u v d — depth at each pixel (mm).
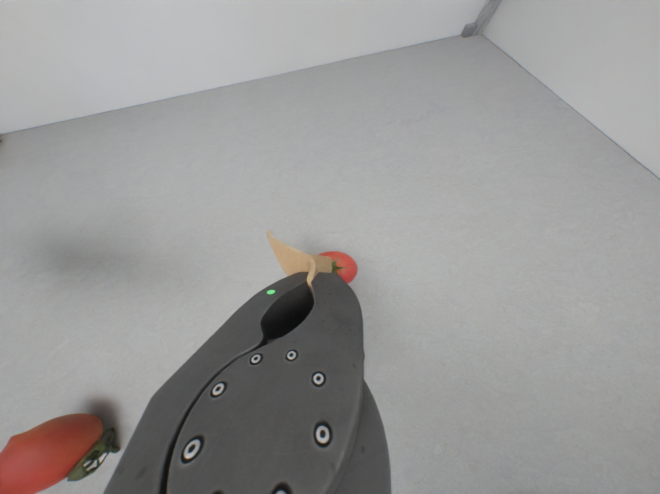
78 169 378
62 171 383
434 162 272
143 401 203
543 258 205
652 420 150
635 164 232
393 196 260
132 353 224
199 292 243
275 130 345
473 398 169
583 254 202
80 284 271
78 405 210
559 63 279
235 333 72
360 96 351
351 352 60
